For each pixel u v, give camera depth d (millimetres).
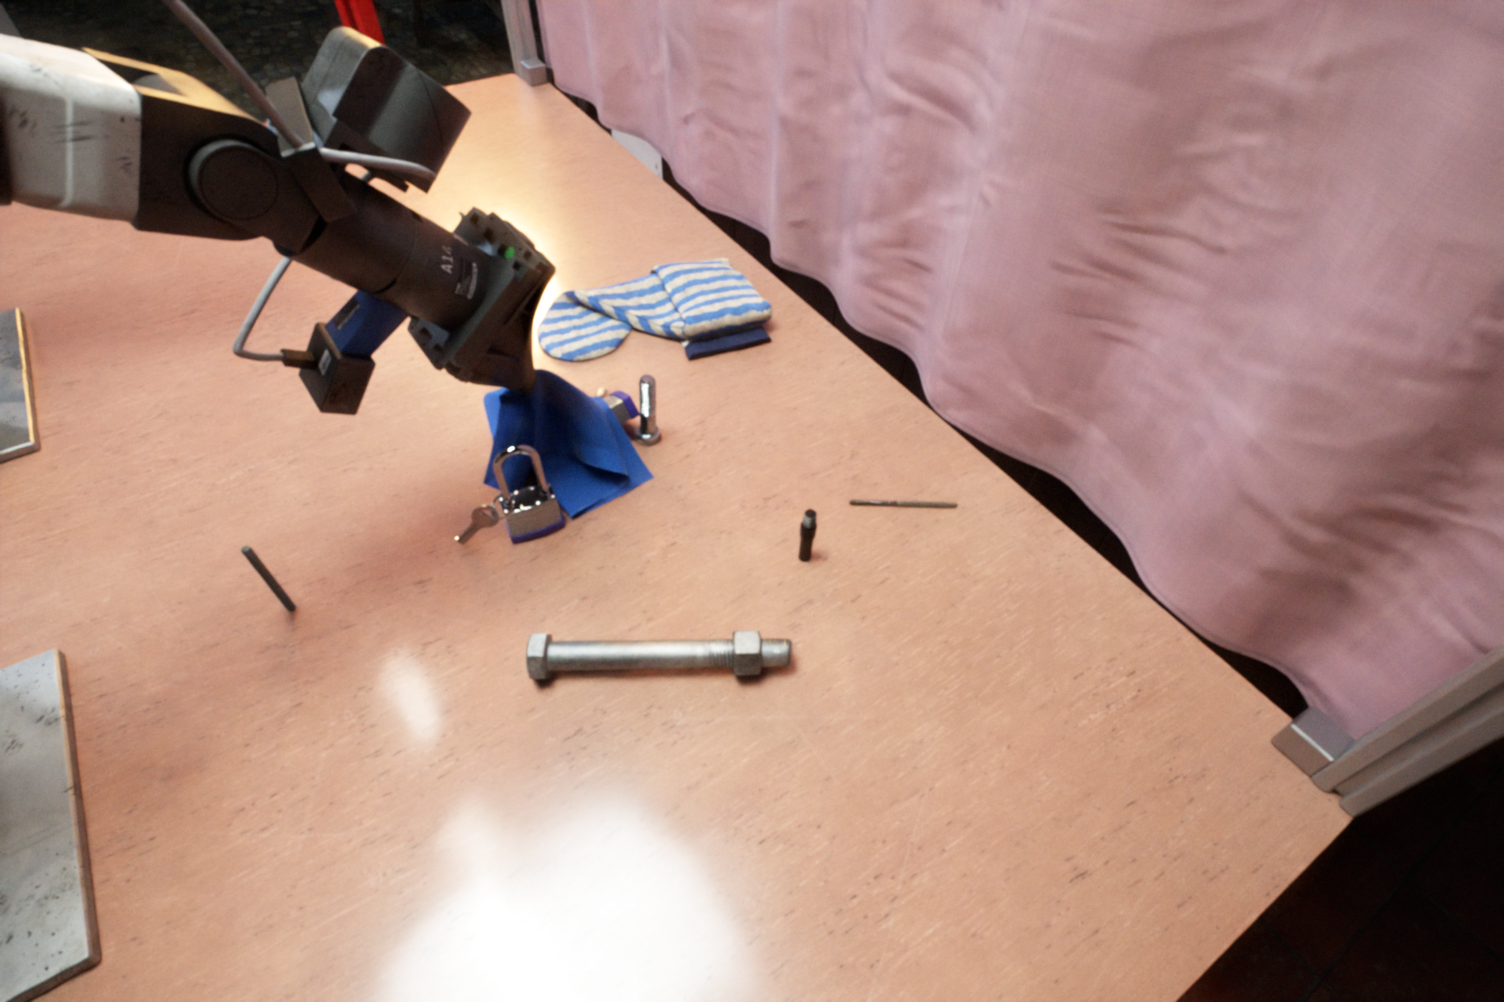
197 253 849
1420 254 371
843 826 474
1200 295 496
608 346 756
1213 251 478
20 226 872
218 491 631
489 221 509
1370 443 423
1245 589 525
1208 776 502
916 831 474
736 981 420
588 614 566
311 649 541
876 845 468
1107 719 526
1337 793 498
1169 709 532
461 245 476
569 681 531
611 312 776
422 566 589
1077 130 494
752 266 867
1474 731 404
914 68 601
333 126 380
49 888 429
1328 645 515
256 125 349
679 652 522
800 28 685
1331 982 1122
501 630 556
